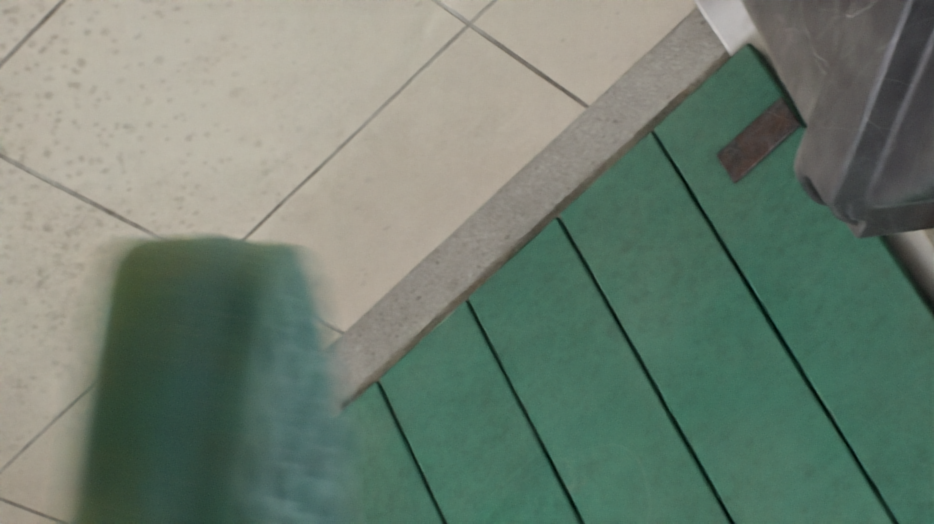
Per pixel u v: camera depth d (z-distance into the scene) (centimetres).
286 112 164.6
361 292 180.4
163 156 163.0
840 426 149.5
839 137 119.0
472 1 164.1
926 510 144.0
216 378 12.9
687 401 156.9
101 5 152.0
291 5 158.1
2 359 170.5
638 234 163.8
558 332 165.1
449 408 168.5
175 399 12.8
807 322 153.4
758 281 156.7
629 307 162.2
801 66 124.6
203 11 155.5
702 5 169.9
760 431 152.8
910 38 114.3
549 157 176.4
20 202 160.8
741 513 151.6
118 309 13.3
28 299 167.4
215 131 163.2
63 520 12.4
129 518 12.2
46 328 170.0
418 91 168.1
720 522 152.3
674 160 164.2
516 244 175.4
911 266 152.7
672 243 161.9
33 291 167.0
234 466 12.5
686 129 164.4
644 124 172.1
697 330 158.3
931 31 114.5
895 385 148.1
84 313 170.5
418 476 168.1
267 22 158.3
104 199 163.6
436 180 175.1
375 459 171.0
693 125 164.2
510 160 176.7
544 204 175.1
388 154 171.3
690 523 153.6
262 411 12.8
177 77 158.6
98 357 13.1
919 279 152.1
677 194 163.0
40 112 156.1
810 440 150.4
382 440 171.2
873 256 152.2
